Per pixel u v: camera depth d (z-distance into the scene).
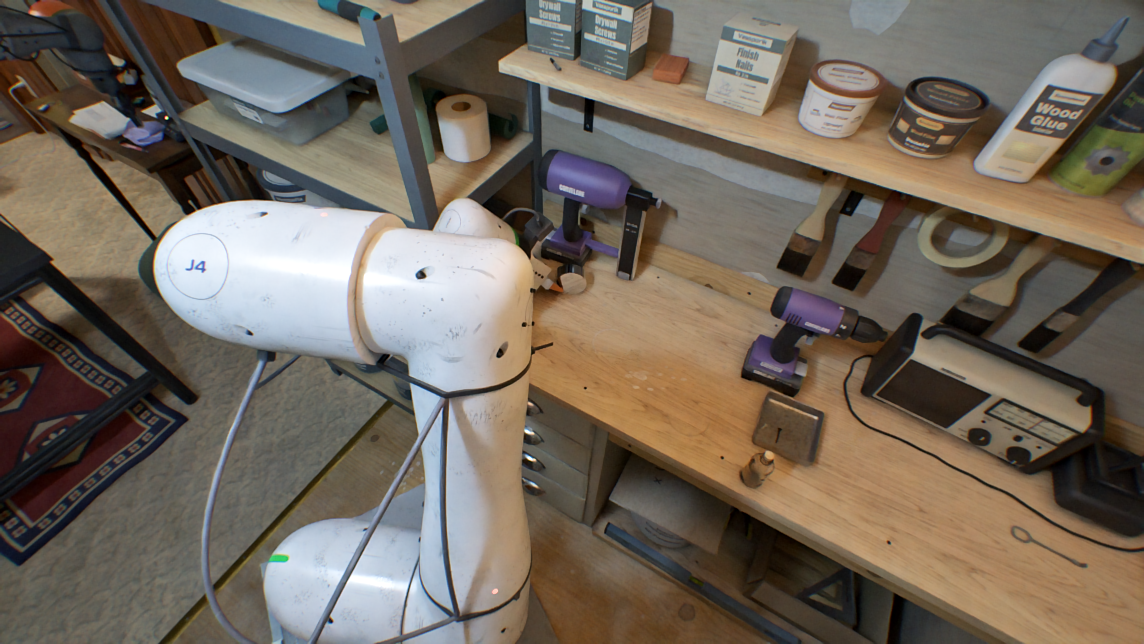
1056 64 0.563
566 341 1.075
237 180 2.204
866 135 0.723
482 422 0.401
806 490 0.875
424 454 0.444
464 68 1.141
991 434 0.883
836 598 1.478
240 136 1.131
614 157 1.094
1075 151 0.626
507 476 0.455
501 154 1.102
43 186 2.811
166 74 1.873
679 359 1.050
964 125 0.639
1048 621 0.753
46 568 1.570
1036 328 0.821
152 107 1.886
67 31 1.446
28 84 2.802
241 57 1.132
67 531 1.642
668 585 1.568
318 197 1.347
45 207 2.694
